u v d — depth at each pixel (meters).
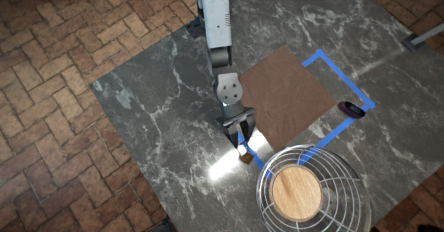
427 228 1.237
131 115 0.703
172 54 0.763
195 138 0.683
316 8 0.815
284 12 0.810
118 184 1.349
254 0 0.825
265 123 0.695
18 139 1.427
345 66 0.750
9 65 1.569
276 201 0.616
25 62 1.576
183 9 1.700
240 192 0.640
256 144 0.678
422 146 0.676
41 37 1.631
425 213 1.309
